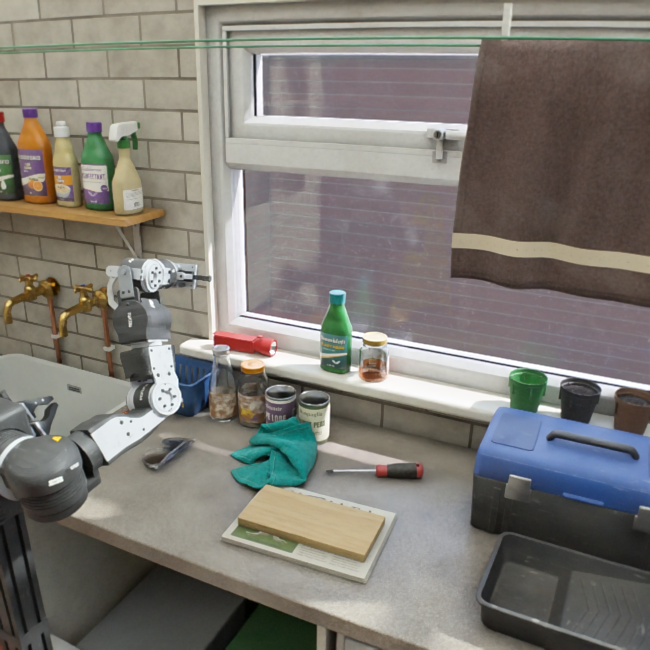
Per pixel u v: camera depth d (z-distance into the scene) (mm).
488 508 1216
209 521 1255
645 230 921
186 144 1590
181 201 1653
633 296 951
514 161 964
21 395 2092
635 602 1009
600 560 1076
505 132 963
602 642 912
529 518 1185
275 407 1517
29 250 1959
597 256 955
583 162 930
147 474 1400
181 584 1762
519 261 997
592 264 960
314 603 1060
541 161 946
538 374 1416
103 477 1385
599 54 879
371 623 1021
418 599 1071
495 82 941
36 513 904
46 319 2029
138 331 1049
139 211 1622
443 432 1548
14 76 1758
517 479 1160
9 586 1055
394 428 1604
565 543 1172
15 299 1832
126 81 1604
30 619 1110
